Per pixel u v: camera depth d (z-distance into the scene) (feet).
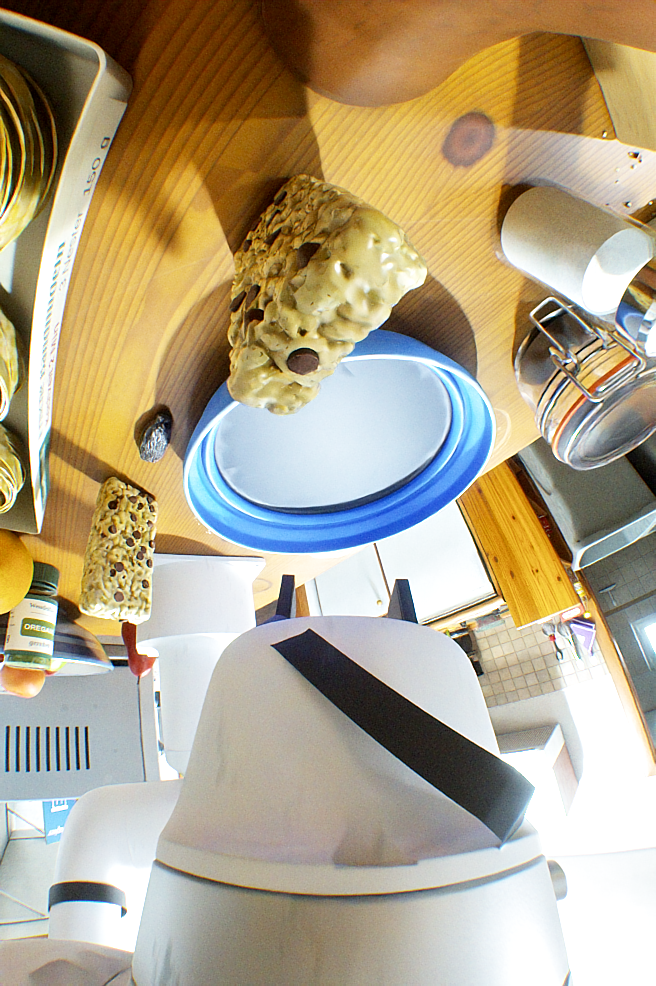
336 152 0.246
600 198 0.291
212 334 0.405
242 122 0.205
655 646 8.288
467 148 0.249
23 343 0.295
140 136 0.190
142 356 0.402
